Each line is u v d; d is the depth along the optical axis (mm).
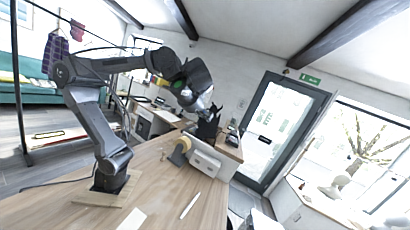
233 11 974
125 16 1798
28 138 818
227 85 1664
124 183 324
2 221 162
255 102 1548
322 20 698
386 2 419
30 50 1340
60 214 206
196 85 213
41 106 1416
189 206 344
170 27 1794
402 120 1013
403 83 825
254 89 1532
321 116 1259
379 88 1017
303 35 888
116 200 274
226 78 1658
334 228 947
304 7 675
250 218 916
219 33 1430
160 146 616
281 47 1169
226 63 1633
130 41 2395
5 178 631
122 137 1617
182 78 228
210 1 962
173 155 519
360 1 499
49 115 1335
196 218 323
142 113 1515
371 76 931
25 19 1195
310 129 1325
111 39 2191
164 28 1917
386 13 452
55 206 213
